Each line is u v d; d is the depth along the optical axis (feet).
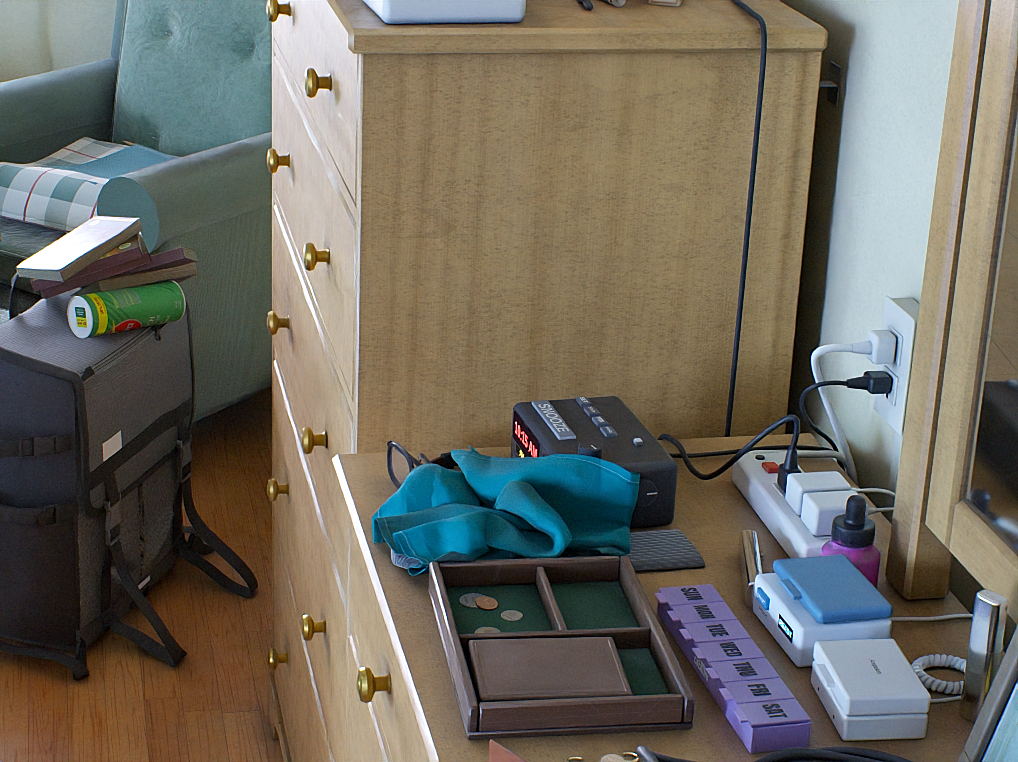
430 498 5.978
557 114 6.545
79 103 14.056
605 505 5.978
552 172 6.612
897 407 6.237
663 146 6.659
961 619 5.643
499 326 6.768
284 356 8.945
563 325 6.815
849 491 5.938
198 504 12.475
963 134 5.258
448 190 6.561
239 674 10.574
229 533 12.117
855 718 4.991
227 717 10.173
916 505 5.626
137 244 10.476
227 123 13.681
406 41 6.310
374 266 6.602
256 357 12.834
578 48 6.432
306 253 7.241
